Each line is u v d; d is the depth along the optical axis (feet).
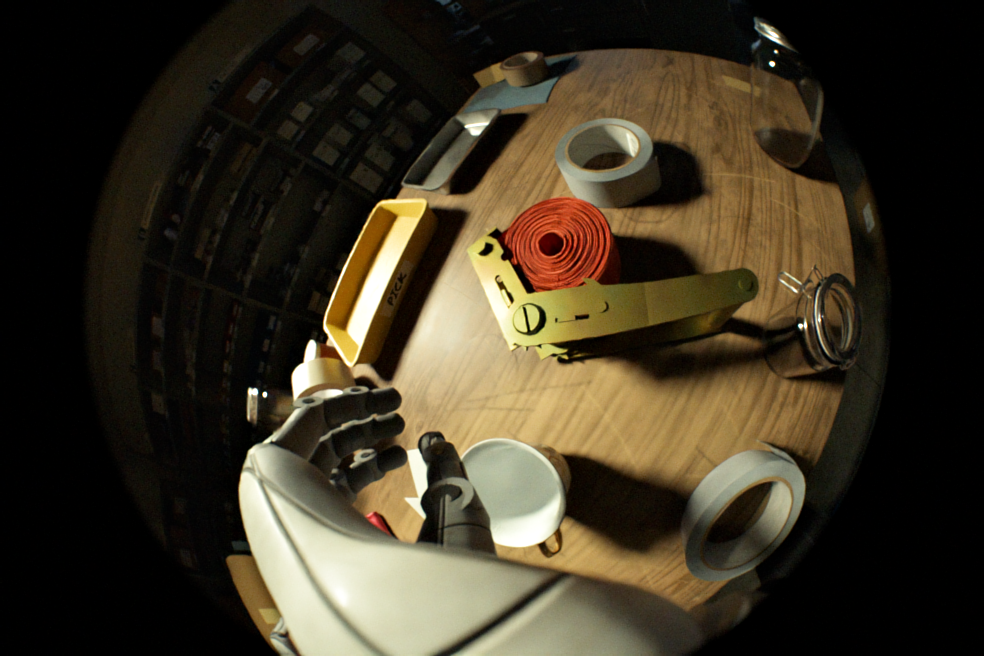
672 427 0.506
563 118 1.034
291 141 3.143
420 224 1.179
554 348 0.728
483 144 1.250
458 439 0.865
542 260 0.640
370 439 0.407
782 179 0.367
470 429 0.851
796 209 0.334
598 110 0.924
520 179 1.064
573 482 0.605
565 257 0.609
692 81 0.624
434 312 1.116
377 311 1.144
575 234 0.602
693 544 0.250
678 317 0.377
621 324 0.445
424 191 1.507
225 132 1.918
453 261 1.142
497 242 0.723
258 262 4.424
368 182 4.707
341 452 0.343
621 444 0.572
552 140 1.029
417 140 5.140
